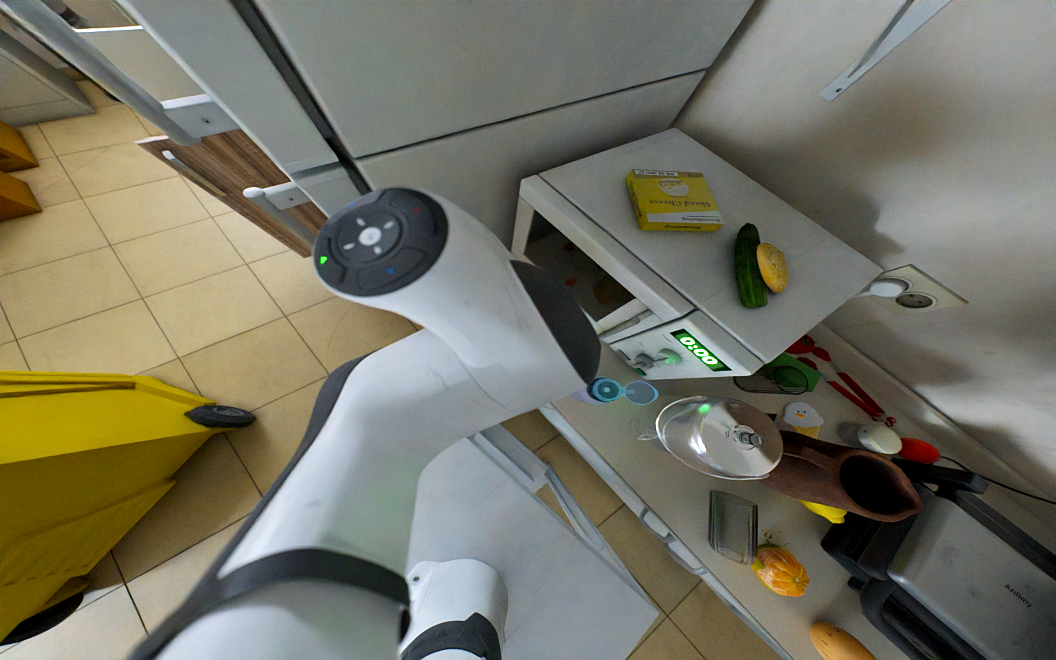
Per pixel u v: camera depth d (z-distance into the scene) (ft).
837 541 1.533
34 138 5.368
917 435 1.967
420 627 1.103
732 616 3.737
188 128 0.749
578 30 0.957
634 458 1.693
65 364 3.980
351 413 0.480
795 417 1.881
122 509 2.784
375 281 0.379
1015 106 1.045
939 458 1.752
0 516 2.084
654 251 1.267
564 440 4.351
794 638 1.442
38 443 2.171
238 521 3.535
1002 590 1.311
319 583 0.267
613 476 2.634
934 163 1.260
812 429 1.865
